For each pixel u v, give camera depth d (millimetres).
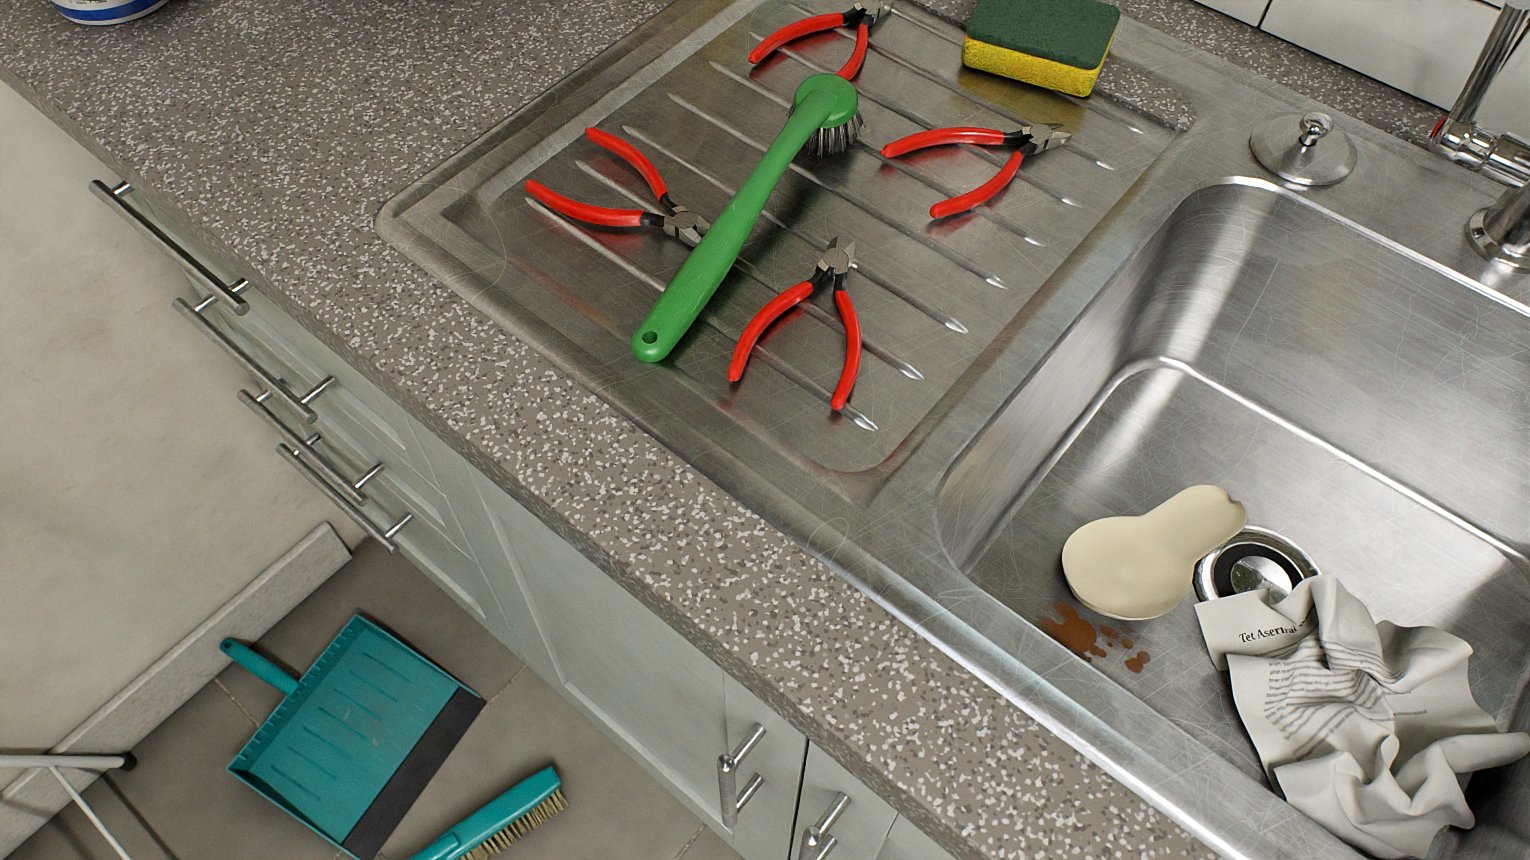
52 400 1016
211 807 1333
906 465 554
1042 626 688
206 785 1348
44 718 1238
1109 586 694
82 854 1300
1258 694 644
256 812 1330
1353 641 647
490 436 565
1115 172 687
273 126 701
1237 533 707
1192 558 695
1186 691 664
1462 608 697
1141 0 784
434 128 701
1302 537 725
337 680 1423
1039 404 641
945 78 734
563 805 1335
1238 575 706
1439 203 664
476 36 755
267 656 1445
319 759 1364
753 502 540
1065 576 688
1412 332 672
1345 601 659
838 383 577
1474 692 665
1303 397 756
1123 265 636
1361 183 674
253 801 1337
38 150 876
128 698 1313
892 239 653
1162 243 688
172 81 726
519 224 658
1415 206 663
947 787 464
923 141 689
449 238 642
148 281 1028
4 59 739
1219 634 678
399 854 1303
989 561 714
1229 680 668
